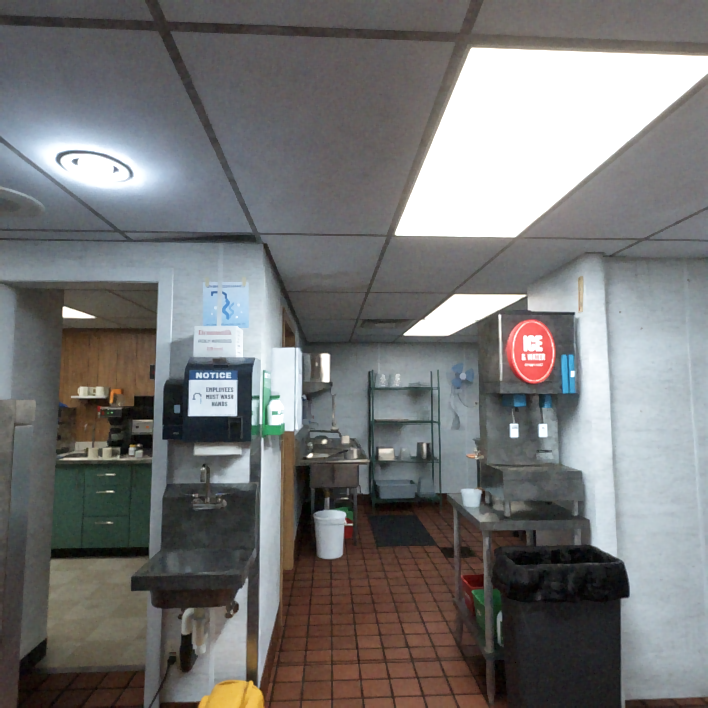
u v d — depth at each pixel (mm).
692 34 968
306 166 1508
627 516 2416
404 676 2535
